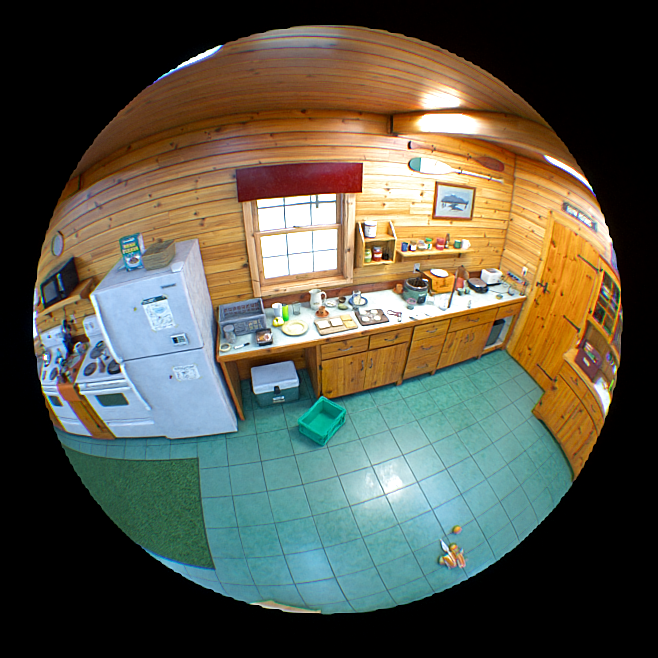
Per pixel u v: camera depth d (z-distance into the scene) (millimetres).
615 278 1136
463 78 549
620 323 1116
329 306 2669
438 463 2142
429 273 2896
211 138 1661
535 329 2800
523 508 1478
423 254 2635
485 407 2625
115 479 1695
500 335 3395
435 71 579
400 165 2221
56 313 1782
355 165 2050
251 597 980
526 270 2822
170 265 1571
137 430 2155
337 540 1600
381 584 1192
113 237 1780
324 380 2553
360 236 2421
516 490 1697
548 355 2599
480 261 3158
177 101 799
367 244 2580
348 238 2489
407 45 371
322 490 1994
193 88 689
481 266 3211
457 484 1926
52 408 1586
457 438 2345
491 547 1229
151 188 1707
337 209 2461
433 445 2313
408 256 2650
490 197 2658
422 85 827
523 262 2851
